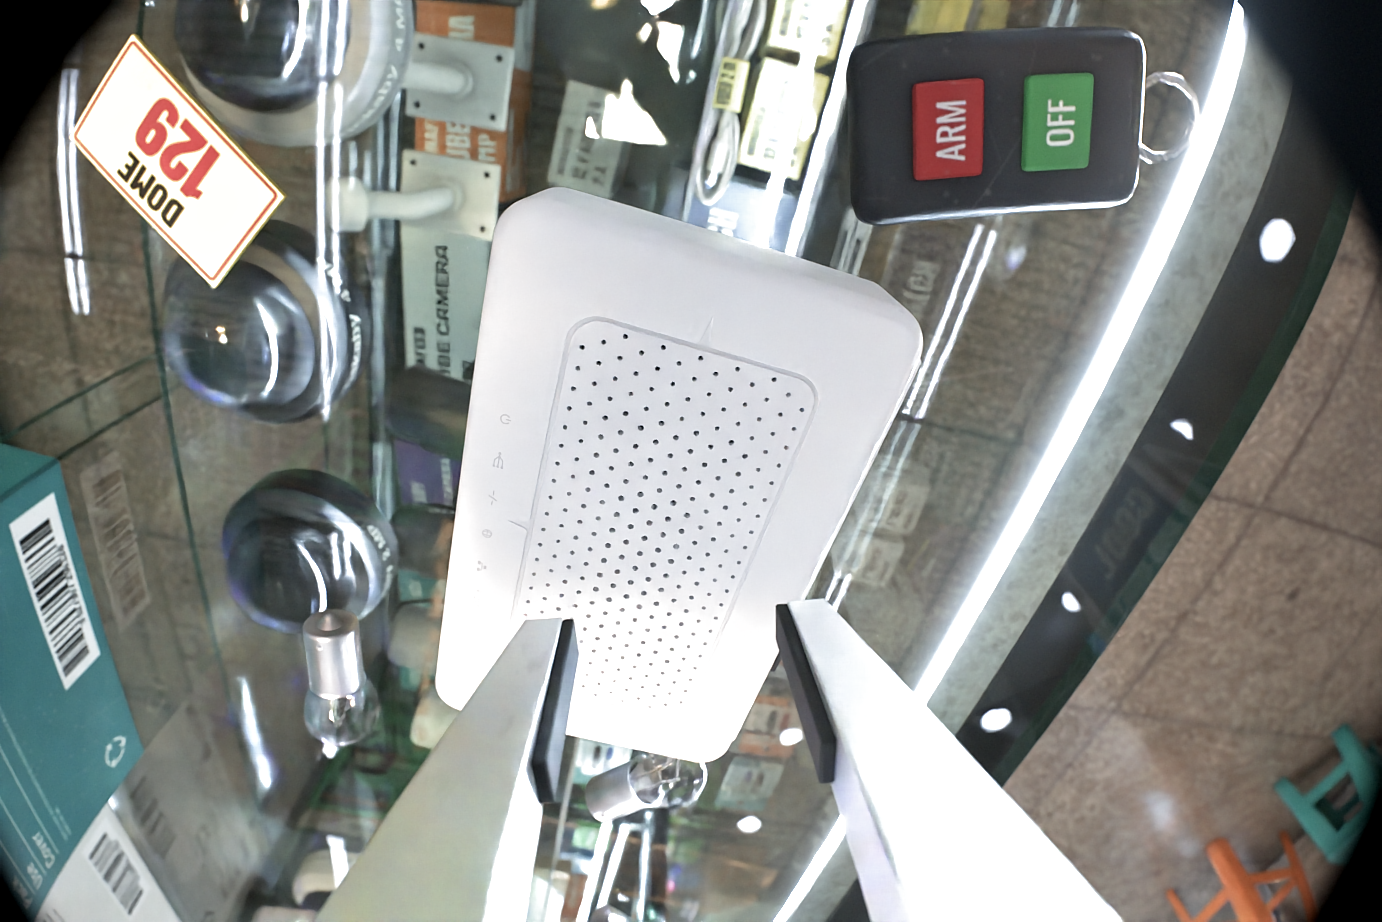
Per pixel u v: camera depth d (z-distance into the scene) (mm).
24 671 167
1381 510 1216
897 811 65
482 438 134
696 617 156
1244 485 1203
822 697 85
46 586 173
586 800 218
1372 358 1046
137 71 118
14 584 160
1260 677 1473
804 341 121
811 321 119
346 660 187
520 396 129
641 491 139
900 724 77
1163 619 1382
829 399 127
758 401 127
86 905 242
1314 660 1444
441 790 72
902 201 121
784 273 116
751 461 134
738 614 155
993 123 113
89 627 196
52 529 172
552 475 137
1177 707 1527
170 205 134
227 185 132
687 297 118
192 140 127
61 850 189
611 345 123
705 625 157
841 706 81
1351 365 1059
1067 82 107
